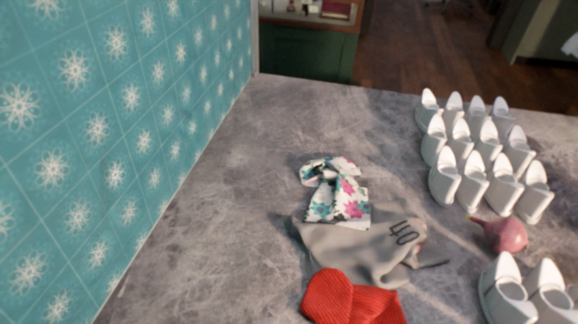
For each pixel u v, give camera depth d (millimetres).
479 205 790
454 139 875
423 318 589
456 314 595
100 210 540
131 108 574
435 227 738
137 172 624
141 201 654
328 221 717
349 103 1109
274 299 608
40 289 450
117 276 617
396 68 3211
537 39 3153
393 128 1011
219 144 933
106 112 515
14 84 367
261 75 1237
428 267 664
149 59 601
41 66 395
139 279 629
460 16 4393
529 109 2729
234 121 1016
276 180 834
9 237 393
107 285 592
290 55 2060
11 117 370
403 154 922
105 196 546
